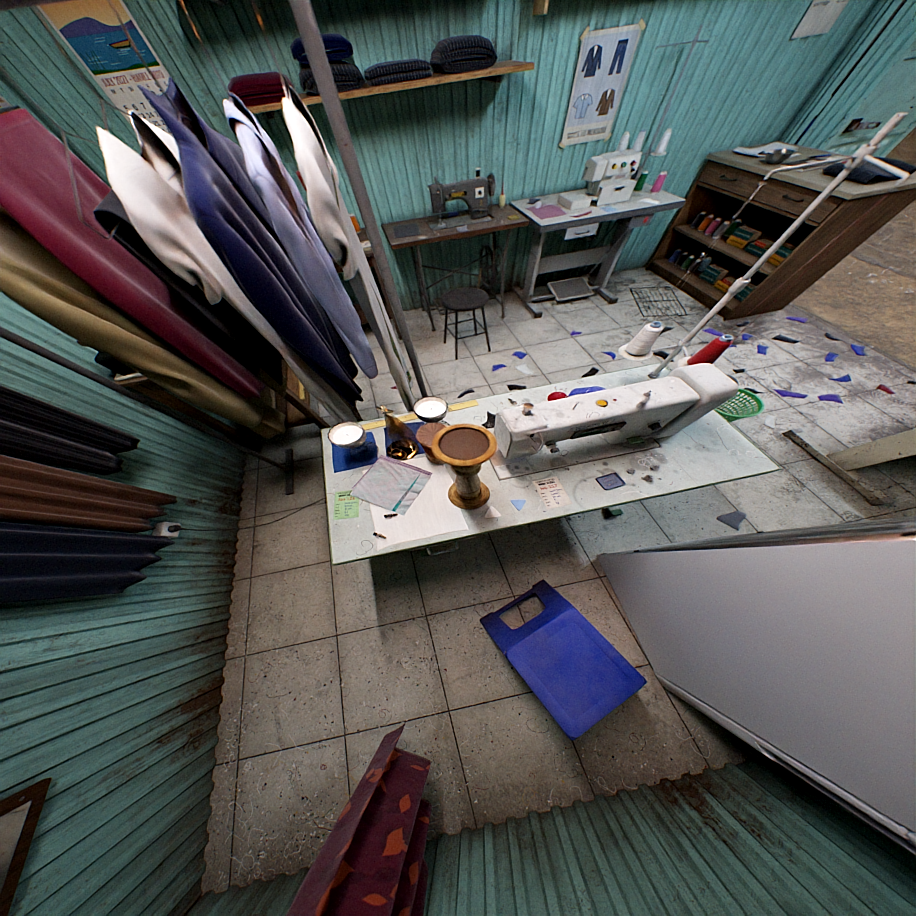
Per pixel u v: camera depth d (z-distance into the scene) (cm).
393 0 119.5
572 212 176.4
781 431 161.9
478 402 97.4
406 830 60.8
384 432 93.6
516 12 127.8
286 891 85.5
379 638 123.3
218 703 114.1
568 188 195.5
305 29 39.5
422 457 87.1
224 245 45.0
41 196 45.8
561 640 82.6
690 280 233.7
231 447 174.4
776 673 59.4
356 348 75.0
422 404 82.2
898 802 44.9
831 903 59.0
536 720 105.2
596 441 85.0
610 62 146.7
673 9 136.0
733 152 186.7
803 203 158.7
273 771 103.6
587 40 138.7
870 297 218.1
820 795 80.1
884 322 202.3
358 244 74.1
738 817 79.0
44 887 64.4
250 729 110.4
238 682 118.9
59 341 105.5
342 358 93.4
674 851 74.2
